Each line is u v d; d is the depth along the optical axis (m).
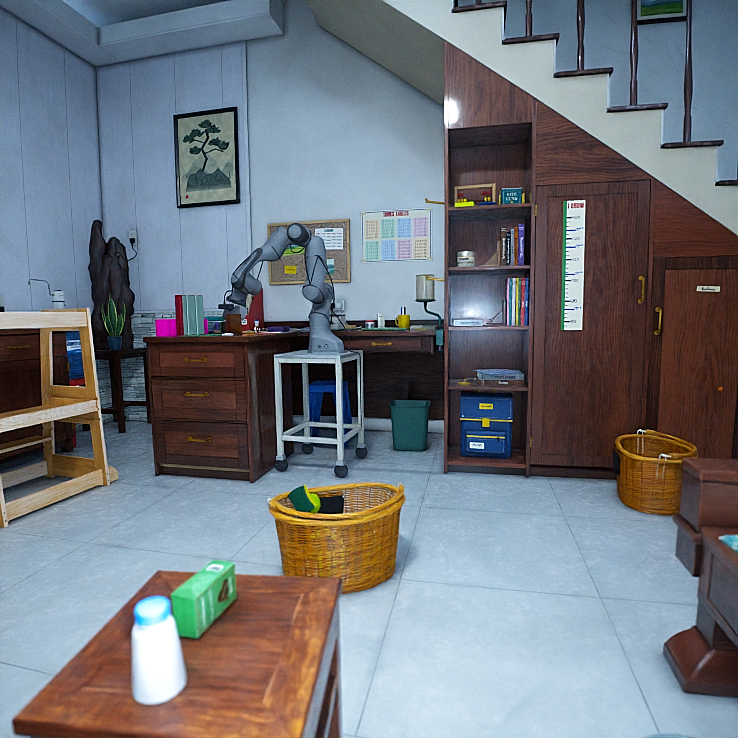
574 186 2.242
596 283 2.272
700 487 0.974
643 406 2.283
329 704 0.730
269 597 0.752
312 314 2.583
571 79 2.191
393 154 3.278
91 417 2.378
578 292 2.294
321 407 3.577
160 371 2.461
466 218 2.579
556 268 2.304
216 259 3.639
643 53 2.878
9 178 3.006
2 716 0.961
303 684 0.568
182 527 1.903
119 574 1.544
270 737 0.492
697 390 2.226
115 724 0.505
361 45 3.101
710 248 2.144
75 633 1.241
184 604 0.647
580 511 2.004
